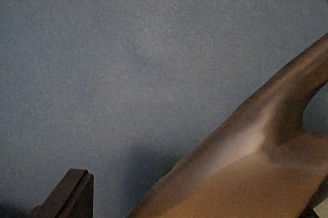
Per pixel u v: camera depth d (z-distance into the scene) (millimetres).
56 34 149
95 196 150
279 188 82
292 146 83
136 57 142
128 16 141
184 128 139
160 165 142
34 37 151
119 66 143
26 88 153
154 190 95
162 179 95
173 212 92
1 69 156
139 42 141
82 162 150
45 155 154
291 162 81
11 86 155
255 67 132
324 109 127
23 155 156
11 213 159
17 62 154
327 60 79
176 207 91
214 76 135
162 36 139
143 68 141
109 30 143
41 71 151
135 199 146
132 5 141
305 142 83
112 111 145
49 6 149
